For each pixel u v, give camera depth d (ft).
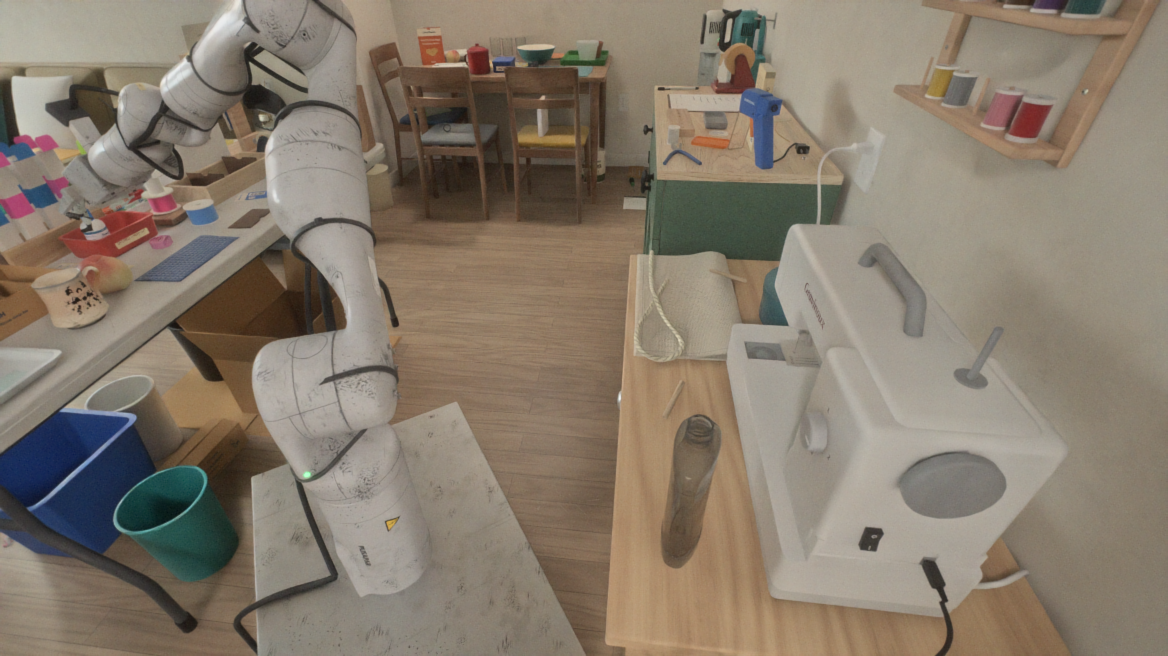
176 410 5.868
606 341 6.841
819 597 1.693
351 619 1.841
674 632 1.679
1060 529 1.758
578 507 4.796
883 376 1.378
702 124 4.714
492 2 10.785
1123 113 1.616
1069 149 1.778
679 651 1.670
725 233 3.957
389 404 1.456
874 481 1.328
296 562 2.019
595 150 9.940
